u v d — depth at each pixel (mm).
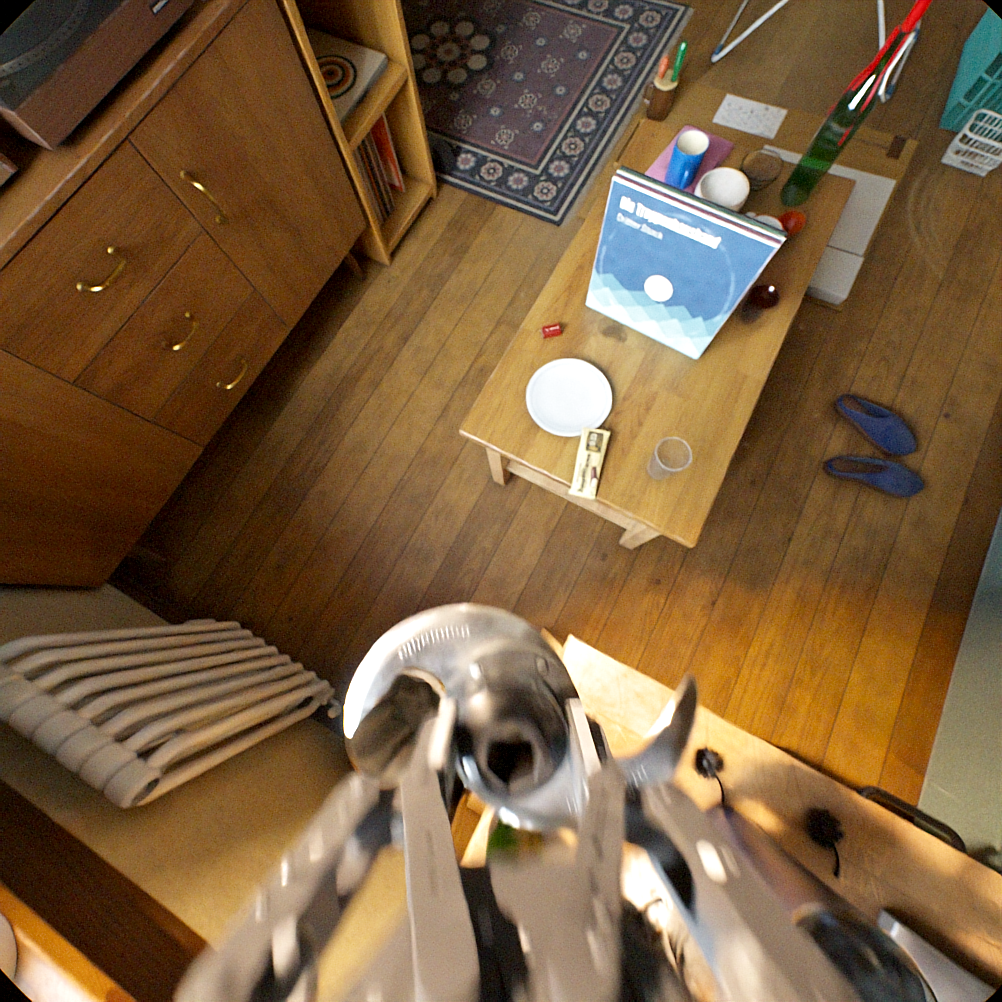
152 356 1005
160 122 838
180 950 495
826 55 1772
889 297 1483
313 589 1333
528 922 92
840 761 1141
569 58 1848
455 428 1447
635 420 938
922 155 1622
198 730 652
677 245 755
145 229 887
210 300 1068
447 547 1344
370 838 124
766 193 1073
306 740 1005
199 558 1379
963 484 1308
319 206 1230
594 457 894
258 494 1425
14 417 838
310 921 99
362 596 1319
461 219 1674
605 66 1824
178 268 971
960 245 1517
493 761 161
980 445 1336
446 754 144
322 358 1546
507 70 1852
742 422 924
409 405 1478
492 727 152
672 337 951
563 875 102
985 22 1606
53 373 859
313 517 1393
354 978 84
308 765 920
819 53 1777
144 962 469
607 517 1193
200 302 1048
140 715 633
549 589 1295
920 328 1447
